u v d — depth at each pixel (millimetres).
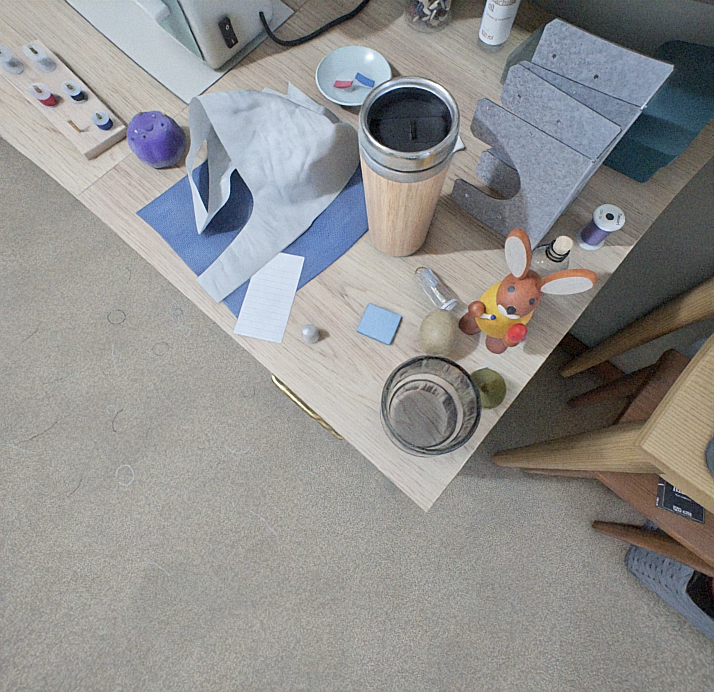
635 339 870
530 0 616
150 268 1347
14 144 562
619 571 1074
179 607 1073
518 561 1084
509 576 1074
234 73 593
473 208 509
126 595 1085
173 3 521
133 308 1309
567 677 1019
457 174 537
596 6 577
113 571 1101
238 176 543
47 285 1338
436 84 353
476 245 508
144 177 547
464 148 548
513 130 384
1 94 581
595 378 1213
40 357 1271
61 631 1074
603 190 525
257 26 590
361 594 1071
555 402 1196
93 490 1159
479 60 589
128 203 537
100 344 1278
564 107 386
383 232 457
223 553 1106
